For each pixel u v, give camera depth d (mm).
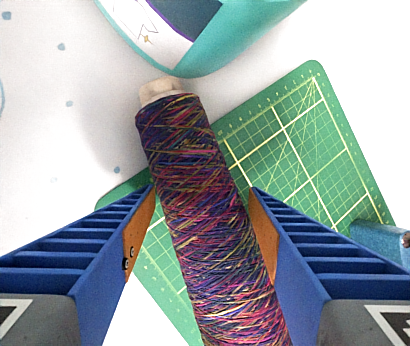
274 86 216
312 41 233
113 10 152
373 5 259
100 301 83
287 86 221
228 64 204
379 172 267
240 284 148
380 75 265
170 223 157
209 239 147
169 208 154
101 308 84
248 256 152
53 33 162
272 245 111
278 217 121
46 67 161
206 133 154
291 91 223
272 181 218
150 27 140
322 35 237
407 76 279
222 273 147
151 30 142
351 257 87
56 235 99
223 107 204
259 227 137
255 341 148
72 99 166
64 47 164
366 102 258
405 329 58
